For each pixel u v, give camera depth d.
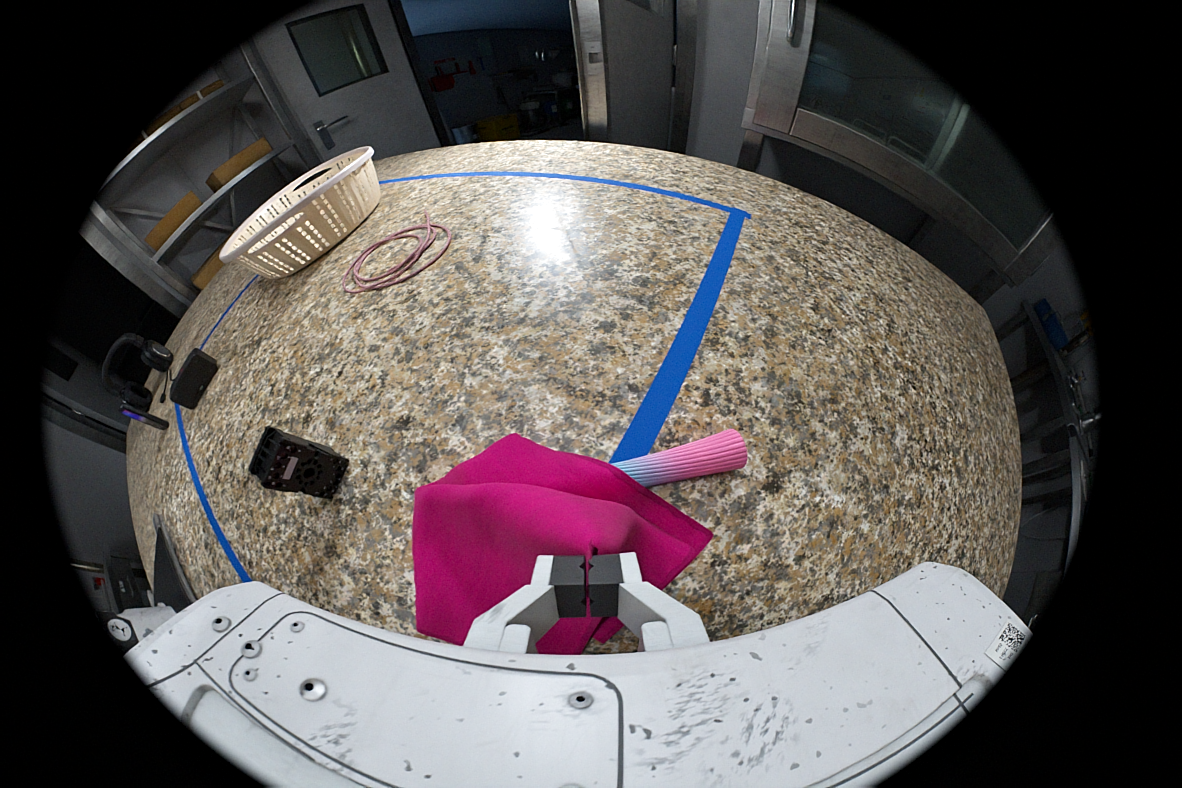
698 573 0.148
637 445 0.182
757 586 0.139
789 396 0.185
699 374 0.198
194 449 0.216
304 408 0.216
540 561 0.084
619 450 0.182
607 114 0.413
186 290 0.477
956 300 0.215
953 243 0.424
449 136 1.294
